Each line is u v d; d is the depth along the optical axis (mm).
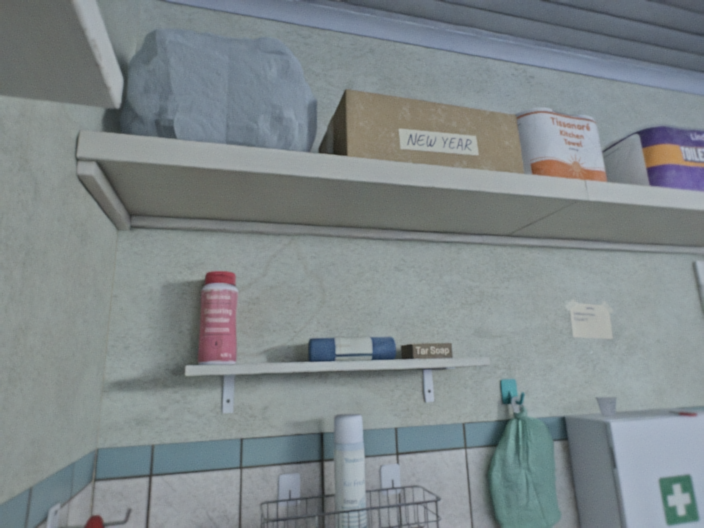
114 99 186
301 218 919
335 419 827
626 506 874
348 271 980
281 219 922
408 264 1023
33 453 520
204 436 826
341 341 857
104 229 781
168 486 792
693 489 924
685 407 1135
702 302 1227
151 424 808
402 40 1167
